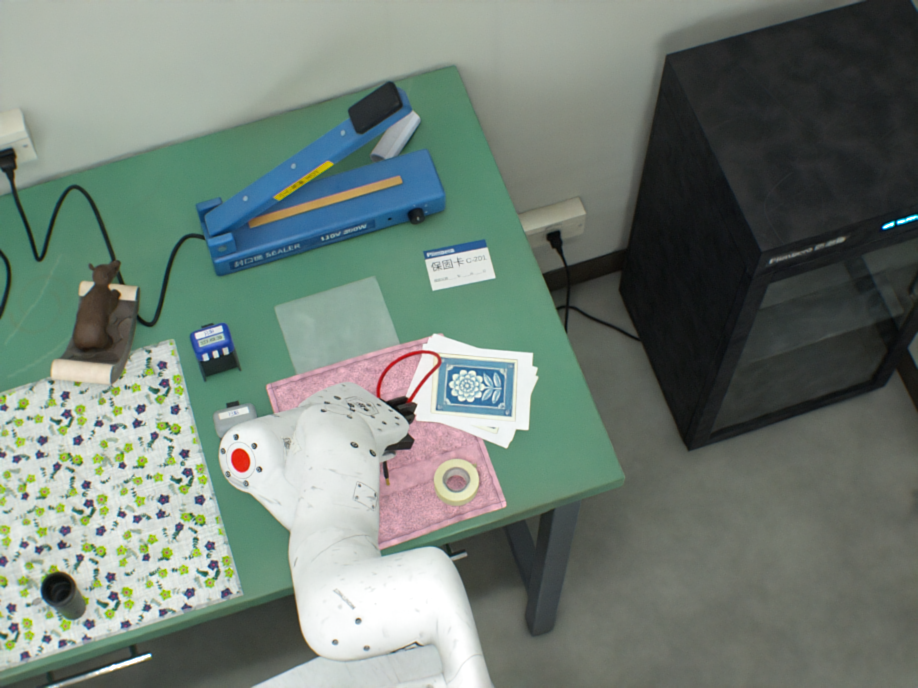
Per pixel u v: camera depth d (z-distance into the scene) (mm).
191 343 1954
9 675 1860
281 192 1985
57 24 1890
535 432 1995
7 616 1890
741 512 2846
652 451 2896
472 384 2017
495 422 1996
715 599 2778
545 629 2719
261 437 1610
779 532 2830
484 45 2237
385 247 2106
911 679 2716
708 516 2843
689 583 2790
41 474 1967
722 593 2782
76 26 1905
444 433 1990
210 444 1987
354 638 1342
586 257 2964
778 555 2812
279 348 2043
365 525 1471
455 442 1985
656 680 2716
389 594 1343
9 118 1997
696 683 2714
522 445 1988
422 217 2088
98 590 1904
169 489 1960
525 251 2105
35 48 1915
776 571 2800
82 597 1901
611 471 1974
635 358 2975
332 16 2061
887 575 2796
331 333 2053
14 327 2055
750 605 2773
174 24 1966
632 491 2863
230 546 1930
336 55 2141
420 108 2200
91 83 2014
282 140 2177
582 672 2722
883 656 2734
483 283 2084
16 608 1894
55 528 1937
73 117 2064
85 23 1906
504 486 1965
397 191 2085
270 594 1909
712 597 2779
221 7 1968
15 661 1866
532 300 2074
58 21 1886
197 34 2000
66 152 2127
